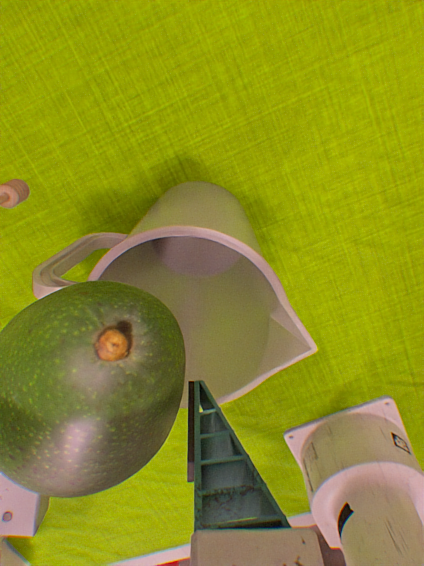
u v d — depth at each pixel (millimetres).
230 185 370
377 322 428
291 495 541
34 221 387
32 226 389
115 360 103
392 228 385
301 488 535
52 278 255
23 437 113
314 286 411
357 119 345
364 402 473
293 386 464
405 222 382
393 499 396
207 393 137
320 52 324
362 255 397
